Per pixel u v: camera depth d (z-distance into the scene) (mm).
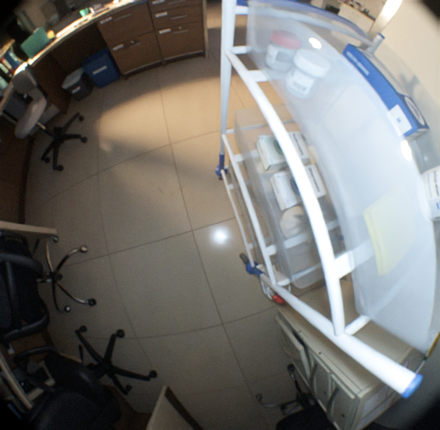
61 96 979
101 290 847
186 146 1023
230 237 929
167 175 986
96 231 915
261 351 802
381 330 300
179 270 891
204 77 1153
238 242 925
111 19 495
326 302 681
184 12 671
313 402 665
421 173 169
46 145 1043
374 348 253
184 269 892
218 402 701
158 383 726
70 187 966
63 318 775
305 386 720
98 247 897
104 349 757
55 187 964
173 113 1073
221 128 485
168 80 1147
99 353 744
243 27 1412
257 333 827
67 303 806
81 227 916
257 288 880
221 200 965
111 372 612
